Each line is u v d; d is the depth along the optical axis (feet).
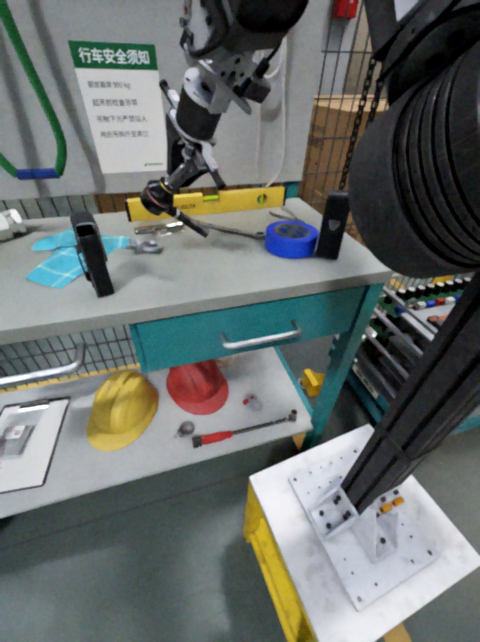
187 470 3.806
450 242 0.461
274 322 2.002
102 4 1.886
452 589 2.994
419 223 0.469
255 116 2.499
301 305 1.969
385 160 0.469
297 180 2.953
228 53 1.002
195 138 1.302
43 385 4.114
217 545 3.219
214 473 3.783
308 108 2.574
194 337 1.884
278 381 3.876
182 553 3.163
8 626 2.757
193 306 1.702
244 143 2.606
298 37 2.253
